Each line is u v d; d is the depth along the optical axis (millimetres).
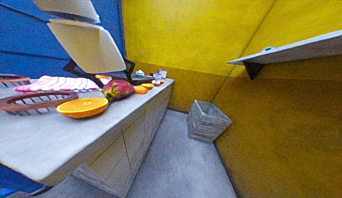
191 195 517
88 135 111
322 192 285
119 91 207
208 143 956
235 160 637
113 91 194
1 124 106
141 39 1121
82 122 132
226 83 1076
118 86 206
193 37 971
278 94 491
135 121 285
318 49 319
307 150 339
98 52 153
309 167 323
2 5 415
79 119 137
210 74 1132
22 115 125
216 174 655
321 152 308
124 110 187
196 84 1252
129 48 1224
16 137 94
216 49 975
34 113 133
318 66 374
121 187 344
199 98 1361
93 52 149
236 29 850
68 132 111
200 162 727
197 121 866
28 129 105
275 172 409
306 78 400
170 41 1049
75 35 124
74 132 112
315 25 423
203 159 758
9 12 434
